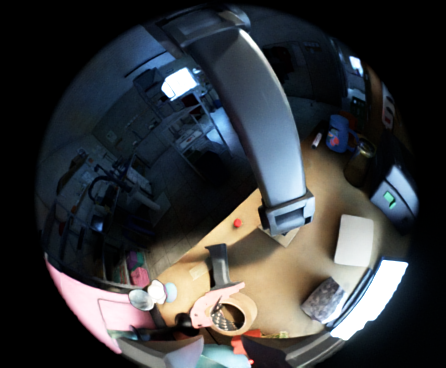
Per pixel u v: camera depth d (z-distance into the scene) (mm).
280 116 75
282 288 186
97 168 885
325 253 181
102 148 2205
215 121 2889
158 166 2959
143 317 188
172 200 1826
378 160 128
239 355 75
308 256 198
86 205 1022
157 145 3121
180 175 2107
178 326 166
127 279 775
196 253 318
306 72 1245
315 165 294
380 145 111
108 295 149
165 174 2449
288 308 151
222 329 135
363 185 185
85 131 1308
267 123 80
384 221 104
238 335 127
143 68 1297
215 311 172
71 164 760
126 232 1281
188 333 164
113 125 2228
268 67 51
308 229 228
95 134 1900
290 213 136
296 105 1870
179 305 239
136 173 2012
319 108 1539
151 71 856
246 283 224
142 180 2163
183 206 1634
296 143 87
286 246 223
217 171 1371
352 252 132
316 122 1387
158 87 1237
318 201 245
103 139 2215
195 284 266
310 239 214
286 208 124
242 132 87
